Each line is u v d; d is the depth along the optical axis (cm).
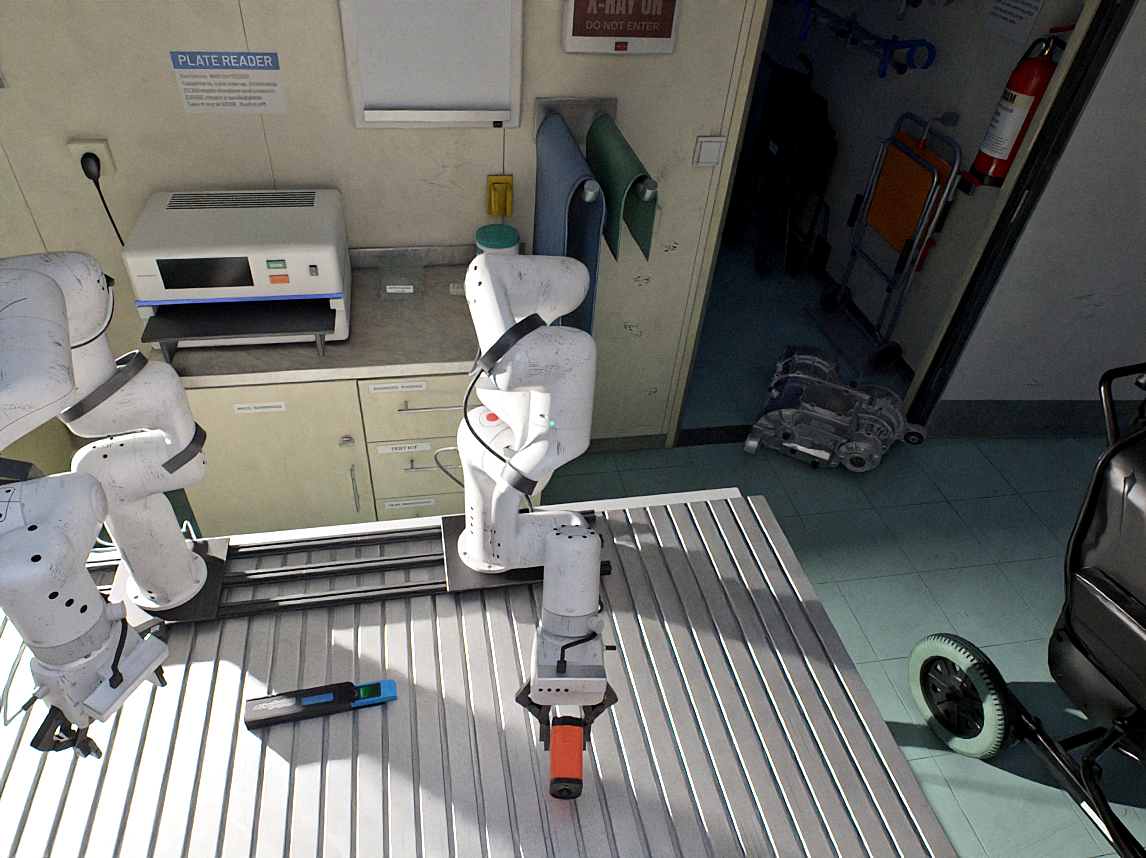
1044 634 235.5
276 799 107.2
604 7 180.4
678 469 282.6
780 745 117.6
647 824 107.6
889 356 332.8
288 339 186.0
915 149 302.0
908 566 253.3
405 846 103.6
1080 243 249.7
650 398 273.2
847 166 365.5
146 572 122.1
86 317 98.6
